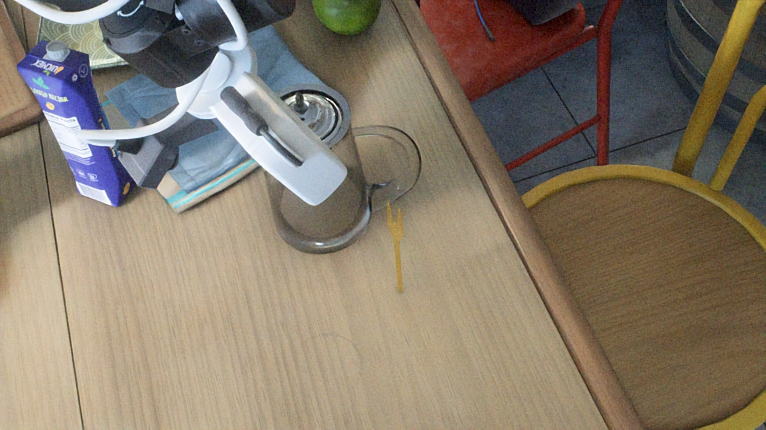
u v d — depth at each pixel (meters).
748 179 1.683
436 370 0.673
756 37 1.484
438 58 0.864
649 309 1.021
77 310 0.717
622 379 0.975
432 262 0.729
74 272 0.739
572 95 1.826
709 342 0.995
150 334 0.702
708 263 1.054
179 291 0.723
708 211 1.101
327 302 0.711
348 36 0.887
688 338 0.999
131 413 0.664
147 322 0.708
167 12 0.478
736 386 0.966
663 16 1.948
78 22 0.460
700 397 0.960
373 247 0.740
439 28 1.299
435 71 0.853
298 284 0.722
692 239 1.075
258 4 0.473
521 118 1.797
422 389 0.664
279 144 0.506
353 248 0.740
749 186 1.673
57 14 0.461
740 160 1.710
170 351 0.692
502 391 0.660
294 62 0.856
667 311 1.019
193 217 0.766
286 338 0.694
